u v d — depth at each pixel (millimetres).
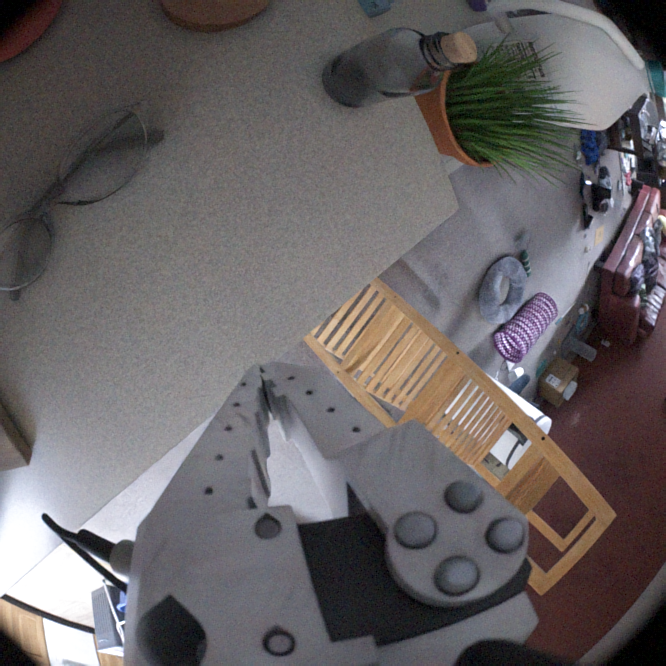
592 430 2347
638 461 1819
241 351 221
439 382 732
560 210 1866
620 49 107
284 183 186
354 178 203
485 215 1534
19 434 159
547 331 2440
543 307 1887
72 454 189
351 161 197
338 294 236
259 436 86
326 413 80
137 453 216
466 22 259
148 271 172
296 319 230
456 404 802
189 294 189
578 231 2115
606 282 2449
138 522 1390
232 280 198
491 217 1560
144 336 186
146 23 102
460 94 218
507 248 1723
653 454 1733
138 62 114
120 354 183
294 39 143
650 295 2352
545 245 1919
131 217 155
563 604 1429
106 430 197
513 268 1643
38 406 164
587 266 2447
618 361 2552
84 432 189
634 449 1918
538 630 1380
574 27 129
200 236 178
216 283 194
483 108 211
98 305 165
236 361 223
